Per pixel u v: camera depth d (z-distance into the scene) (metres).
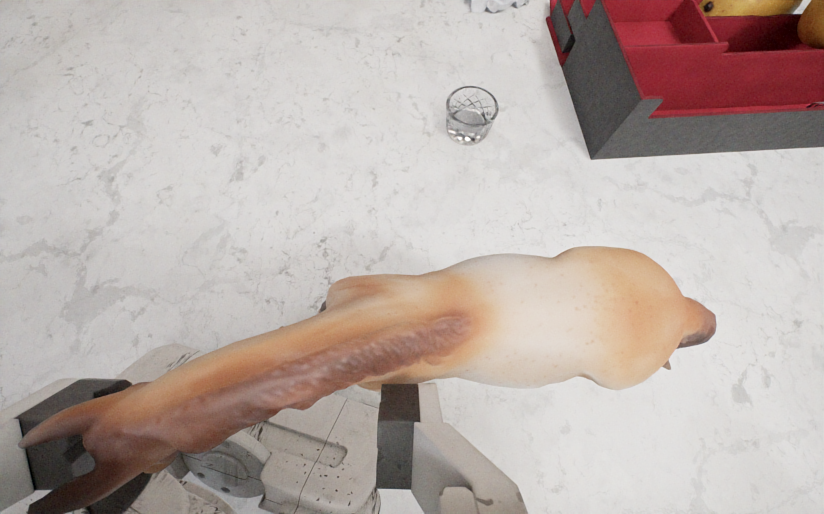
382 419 0.073
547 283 0.108
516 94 0.466
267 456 0.210
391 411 0.076
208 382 0.066
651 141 0.404
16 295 0.347
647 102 0.341
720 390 0.336
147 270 0.360
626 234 0.394
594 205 0.407
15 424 0.068
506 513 0.051
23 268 0.357
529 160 0.427
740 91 0.438
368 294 0.103
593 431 0.319
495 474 0.059
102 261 0.362
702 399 0.332
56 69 0.456
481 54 0.492
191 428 0.062
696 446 0.317
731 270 0.382
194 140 0.422
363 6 0.520
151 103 0.440
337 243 0.379
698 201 0.414
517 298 0.106
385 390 0.083
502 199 0.406
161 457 0.067
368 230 0.386
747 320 0.362
